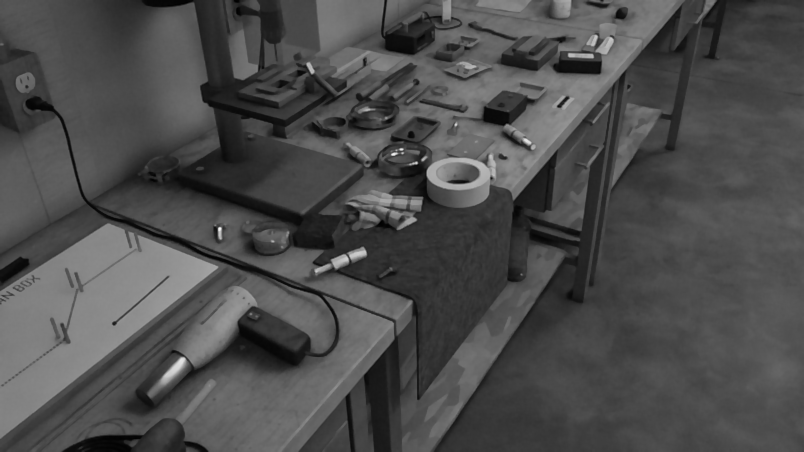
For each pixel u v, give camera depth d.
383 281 1.179
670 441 2.021
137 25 1.391
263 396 0.990
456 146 1.541
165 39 1.459
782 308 2.454
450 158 1.420
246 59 1.678
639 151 3.342
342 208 1.362
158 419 0.961
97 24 1.315
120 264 1.217
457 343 1.353
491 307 2.219
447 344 1.310
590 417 2.096
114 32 1.351
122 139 1.434
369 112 1.687
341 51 1.835
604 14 2.192
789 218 2.882
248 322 1.040
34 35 1.216
